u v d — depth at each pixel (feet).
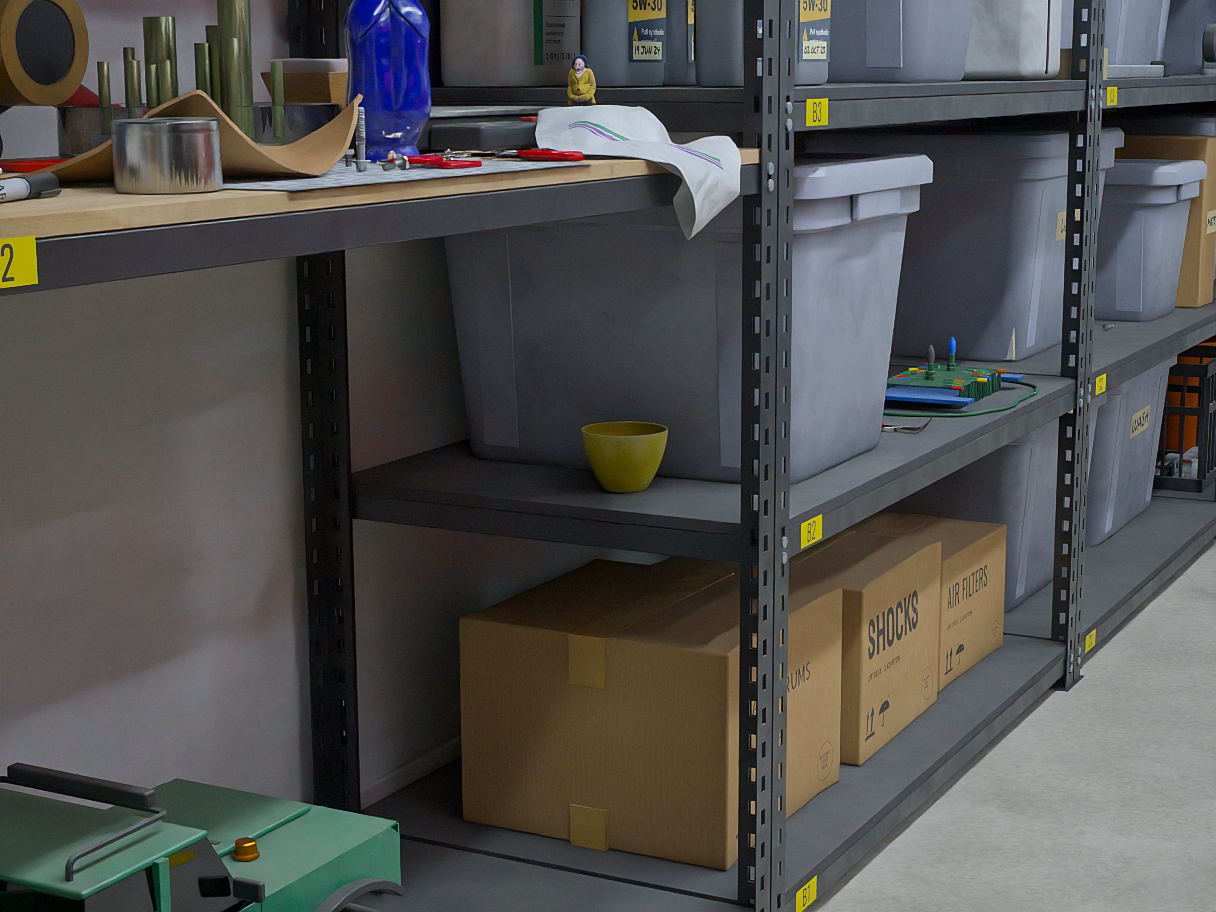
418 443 8.881
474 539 9.356
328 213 4.814
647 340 8.069
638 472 7.835
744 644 7.393
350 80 5.924
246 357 7.787
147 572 7.389
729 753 7.811
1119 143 12.195
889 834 8.900
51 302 6.848
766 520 7.207
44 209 4.120
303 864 5.906
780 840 7.577
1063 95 10.019
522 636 8.141
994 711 9.860
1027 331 11.334
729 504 7.673
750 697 7.418
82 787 5.572
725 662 7.737
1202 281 13.765
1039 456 11.591
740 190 6.819
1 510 6.725
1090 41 10.312
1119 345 11.967
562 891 7.711
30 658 6.900
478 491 7.933
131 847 5.378
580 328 8.196
